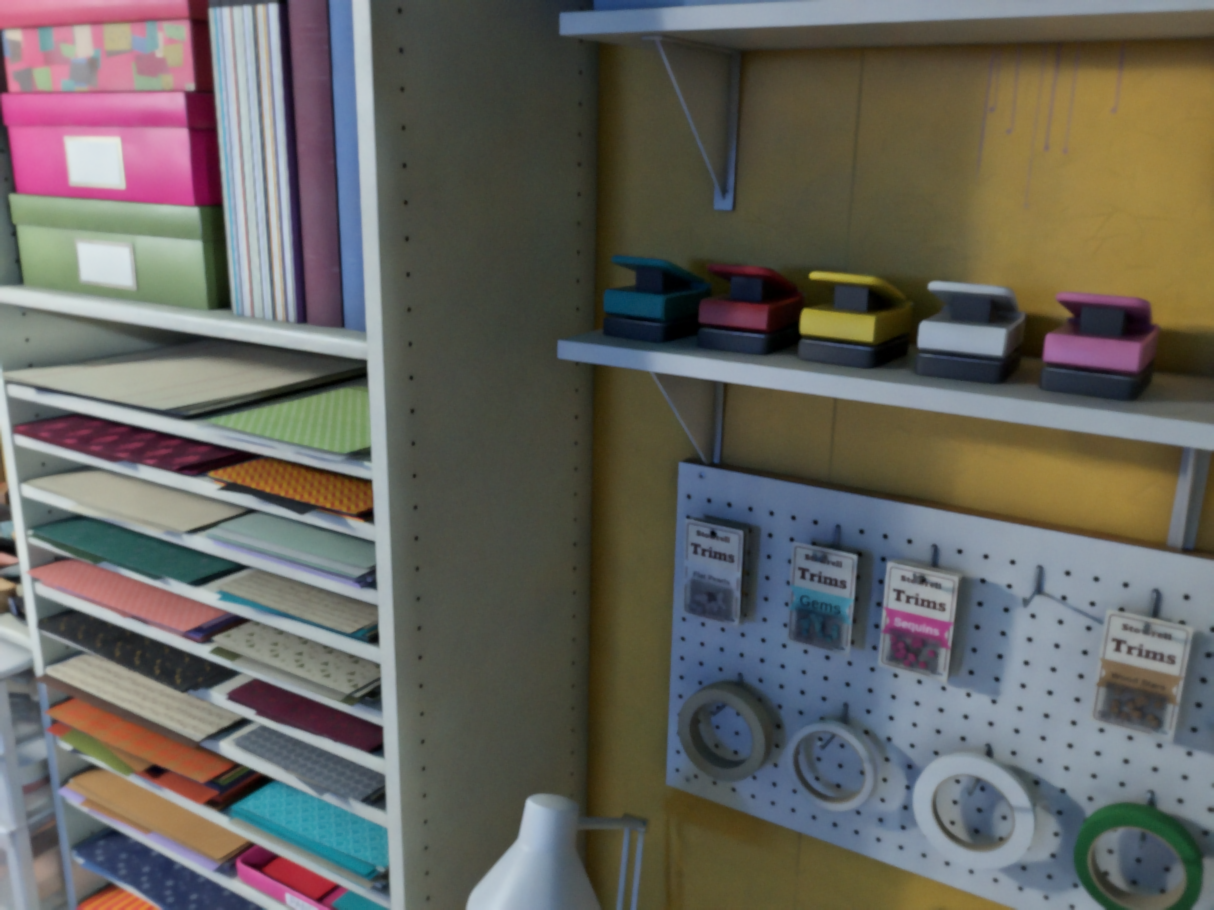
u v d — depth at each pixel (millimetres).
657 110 1163
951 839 1100
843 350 952
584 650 1370
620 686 1371
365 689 1087
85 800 1411
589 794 1441
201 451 1216
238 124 1037
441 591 1093
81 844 1497
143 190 1131
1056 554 1023
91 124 1149
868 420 1118
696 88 1047
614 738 1396
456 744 1159
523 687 1258
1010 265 1010
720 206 1144
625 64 1170
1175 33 858
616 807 1421
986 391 864
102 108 1133
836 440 1141
